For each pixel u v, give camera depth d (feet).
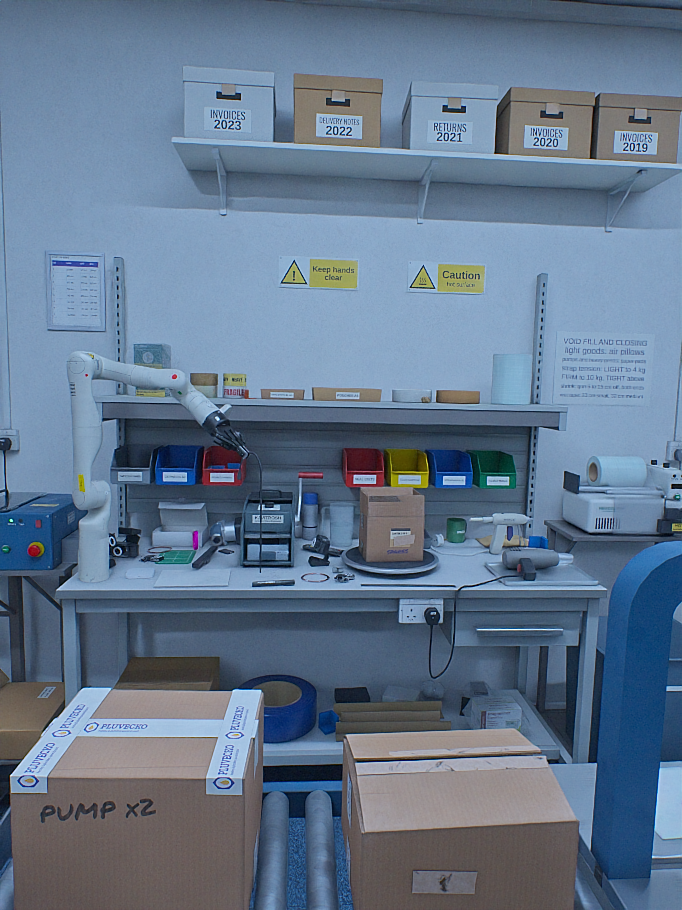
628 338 9.046
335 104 7.510
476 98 7.610
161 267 8.469
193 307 8.559
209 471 7.925
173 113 8.259
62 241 8.338
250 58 8.252
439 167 8.015
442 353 8.883
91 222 8.338
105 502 6.741
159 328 8.558
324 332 8.728
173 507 8.273
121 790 2.720
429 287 8.749
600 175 8.169
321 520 9.028
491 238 8.750
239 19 8.188
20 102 8.108
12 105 8.105
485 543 8.670
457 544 8.658
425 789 2.998
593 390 9.095
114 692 3.441
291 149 7.516
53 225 8.307
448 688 9.467
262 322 8.650
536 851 2.874
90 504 6.566
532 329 8.939
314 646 9.236
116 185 8.309
